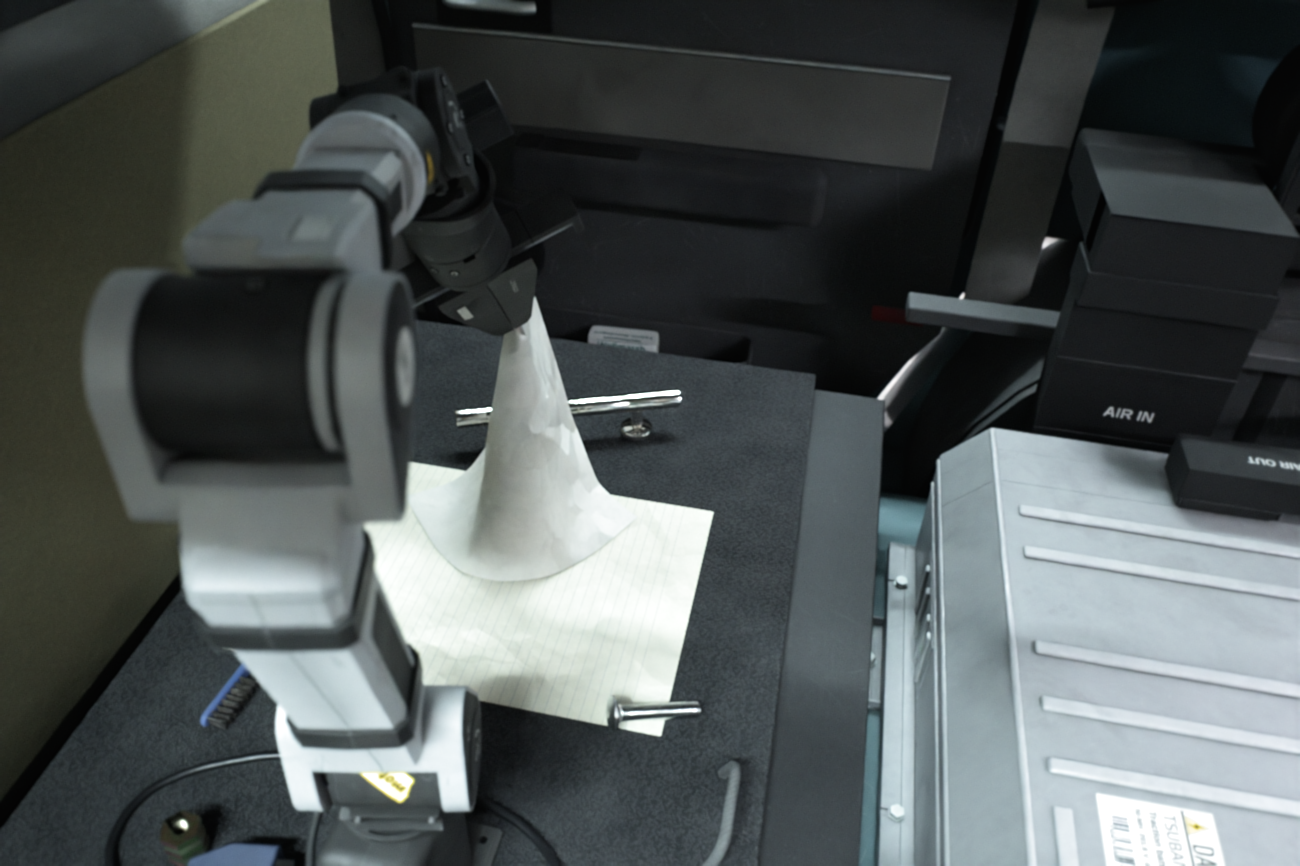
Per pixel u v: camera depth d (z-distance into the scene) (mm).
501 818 657
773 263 1231
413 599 803
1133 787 641
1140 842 612
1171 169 921
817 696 757
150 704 716
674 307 1288
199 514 336
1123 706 693
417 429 974
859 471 966
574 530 850
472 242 616
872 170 1142
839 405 1048
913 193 1148
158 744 691
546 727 714
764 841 664
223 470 339
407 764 509
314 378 315
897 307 1230
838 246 1204
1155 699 698
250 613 344
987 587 793
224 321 315
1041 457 906
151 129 747
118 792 661
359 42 1161
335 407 319
